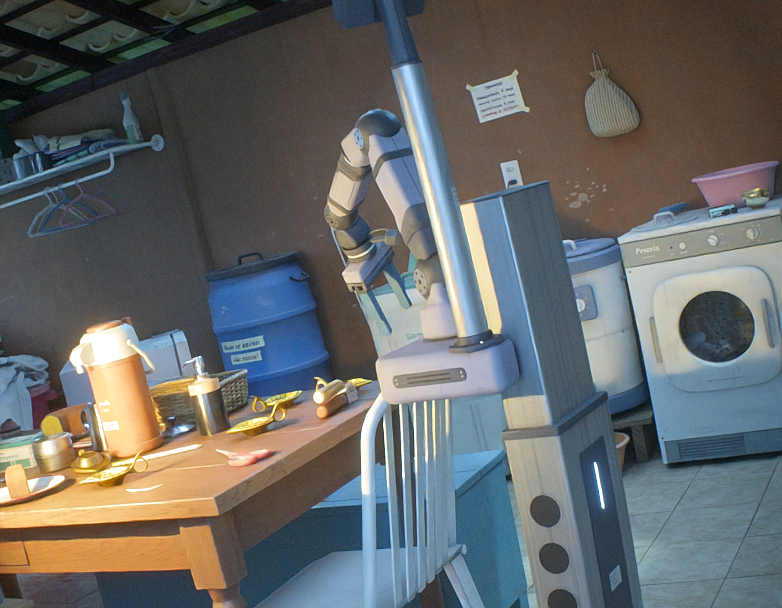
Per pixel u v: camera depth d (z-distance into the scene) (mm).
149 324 5908
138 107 5639
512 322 1873
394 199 2068
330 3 5003
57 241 6132
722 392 3774
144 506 2060
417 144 1815
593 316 4130
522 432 1892
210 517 2030
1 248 6378
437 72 4739
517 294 1855
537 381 1869
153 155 5654
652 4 4156
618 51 4283
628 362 4207
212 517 2034
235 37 5314
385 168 2070
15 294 6395
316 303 5332
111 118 5747
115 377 2525
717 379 3739
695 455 3892
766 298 3573
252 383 5021
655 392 3926
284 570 3062
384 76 4879
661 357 3859
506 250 1849
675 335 3797
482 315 1842
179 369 4045
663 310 3805
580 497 1886
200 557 2054
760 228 3563
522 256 1856
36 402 5281
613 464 1995
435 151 1809
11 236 6314
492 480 2967
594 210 4498
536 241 1899
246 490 2040
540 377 1863
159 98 5520
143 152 5684
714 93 4105
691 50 4115
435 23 4689
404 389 1942
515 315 1867
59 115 5932
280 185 5294
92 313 6106
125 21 5220
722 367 3717
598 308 4155
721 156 4149
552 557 1909
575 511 1867
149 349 4041
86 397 4012
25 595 4541
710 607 2724
